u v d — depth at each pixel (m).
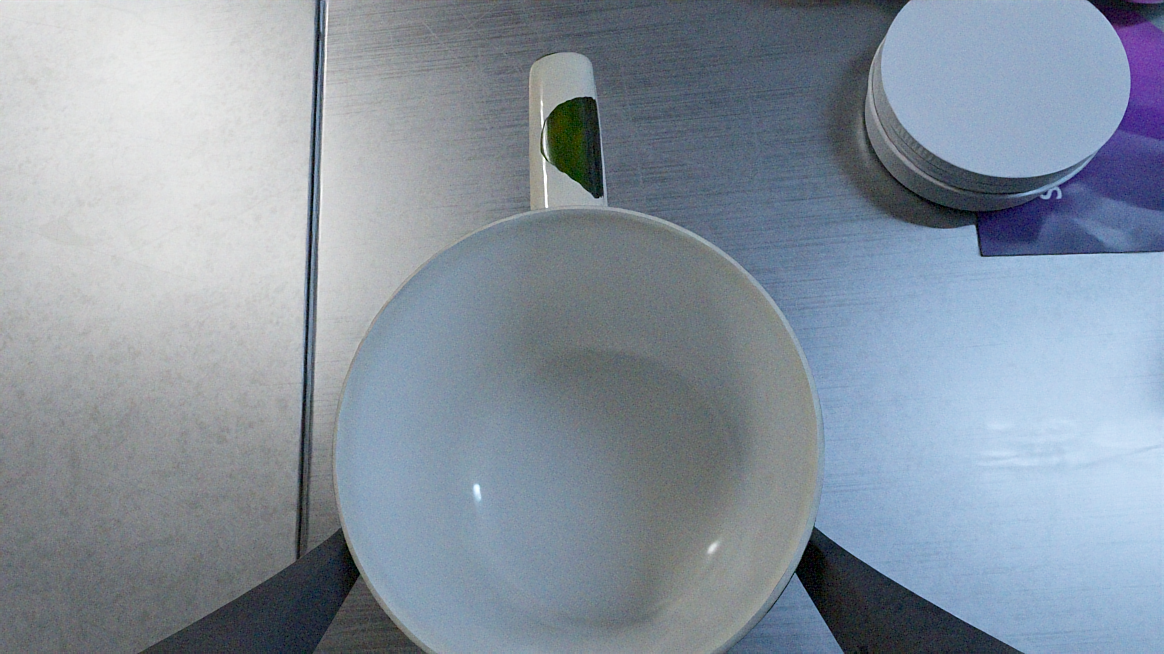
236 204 0.264
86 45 0.286
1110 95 0.220
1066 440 0.221
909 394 0.229
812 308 0.238
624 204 0.252
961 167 0.218
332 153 0.266
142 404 0.247
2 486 0.244
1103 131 0.217
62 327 0.257
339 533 0.154
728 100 0.259
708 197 0.250
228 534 0.234
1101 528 0.215
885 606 0.119
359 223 0.258
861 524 0.220
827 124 0.253
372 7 0.280
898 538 0.218
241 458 0.240
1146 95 0.246
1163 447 0.219
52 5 0.293
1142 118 0.244
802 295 0.239
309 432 0.241
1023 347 0.229
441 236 0.254
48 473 0.244
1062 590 0.211
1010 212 0.240
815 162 0.250
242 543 0.233
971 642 0.107
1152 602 0.209
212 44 0.282
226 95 0.276
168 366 0.250
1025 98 0.222
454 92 0.268
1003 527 0.217
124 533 0.237
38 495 0.242
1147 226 0.235
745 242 0.245
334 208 0.260
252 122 0.272
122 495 0.240
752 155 0.253
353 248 0.256
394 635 0.223
